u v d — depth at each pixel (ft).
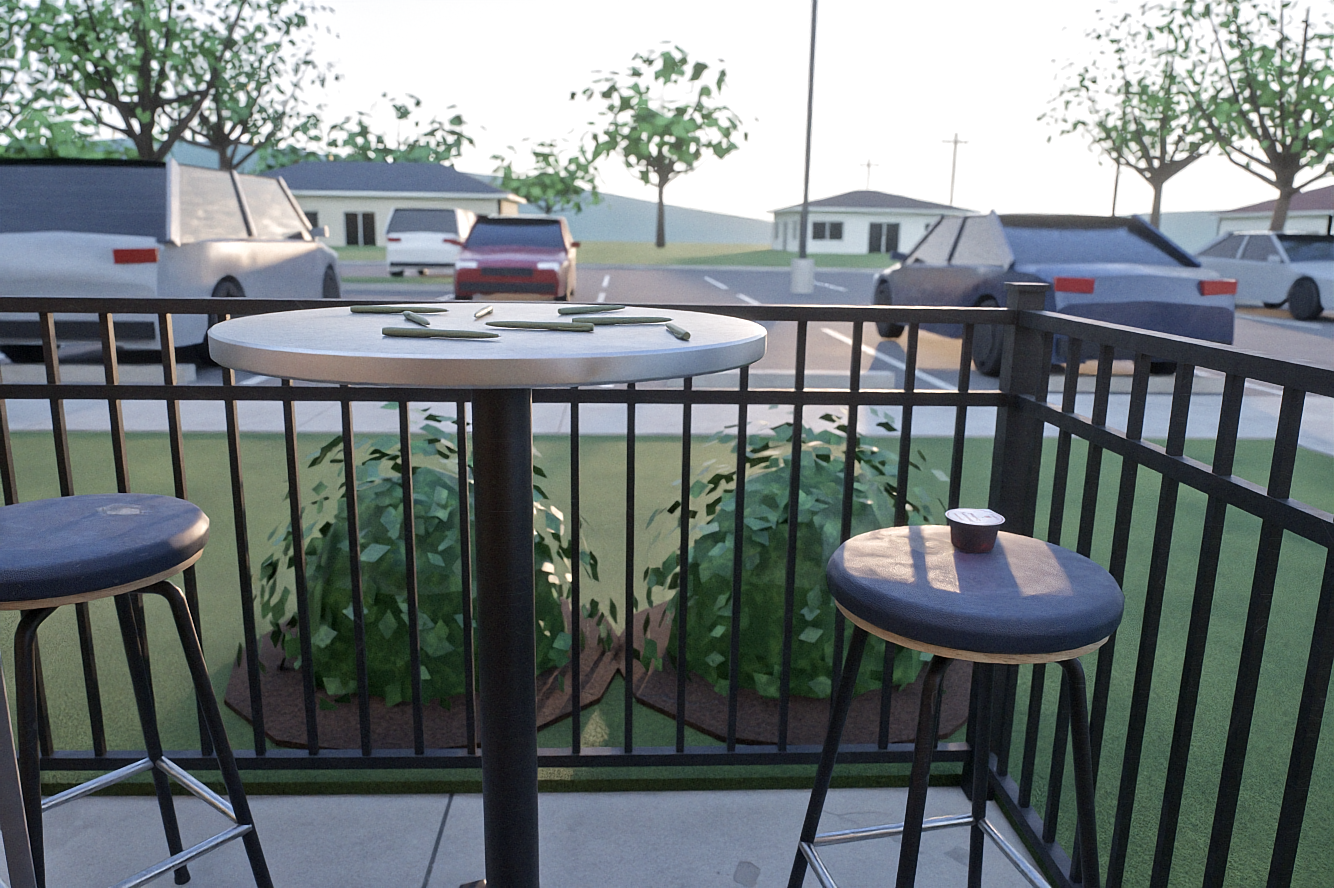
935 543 4.192
